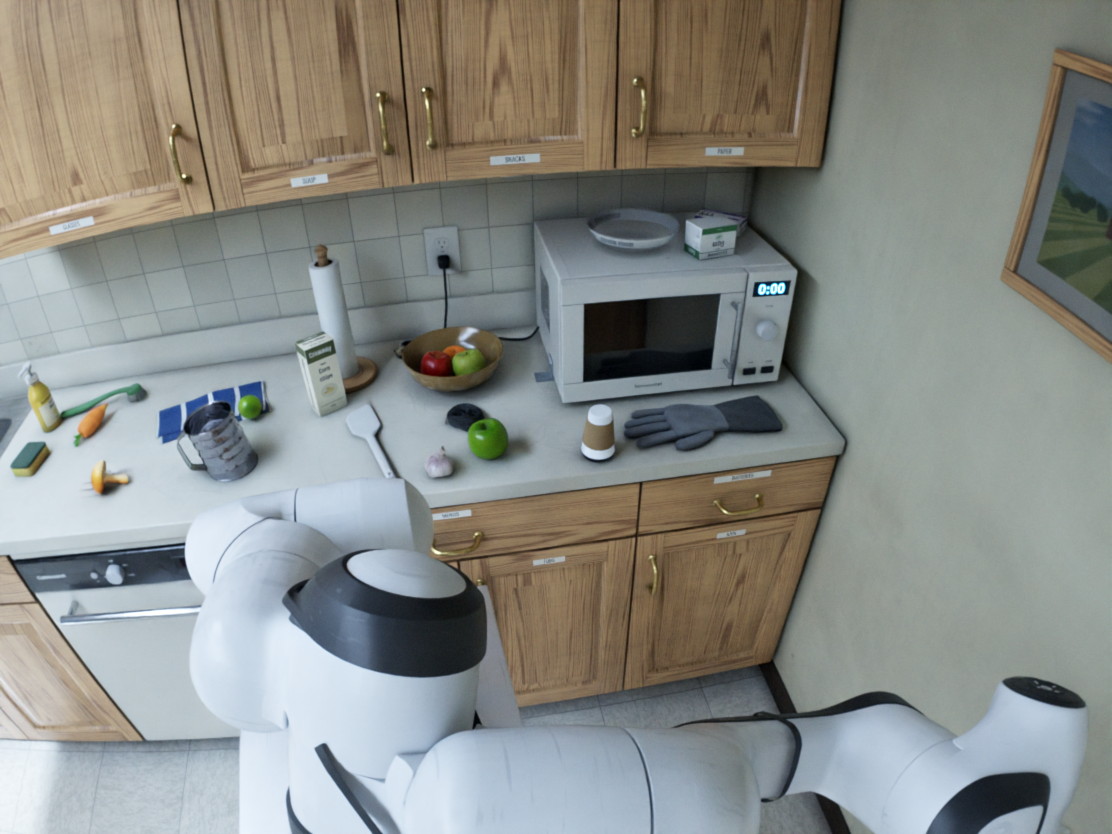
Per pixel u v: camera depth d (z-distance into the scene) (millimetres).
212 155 1103
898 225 1132
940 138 972
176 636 1422
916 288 1113
